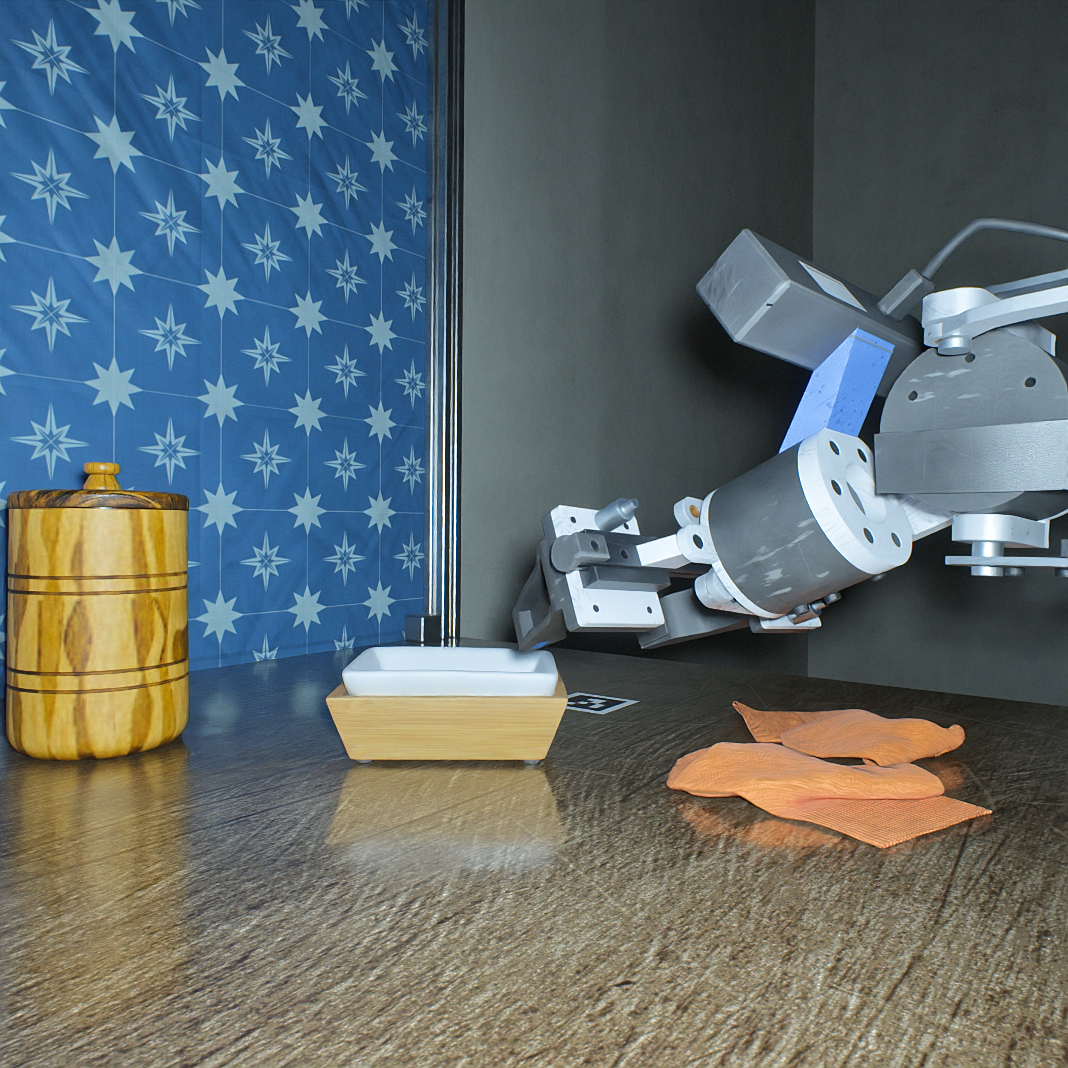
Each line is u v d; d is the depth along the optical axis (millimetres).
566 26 1295
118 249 662
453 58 933
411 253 917
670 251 1595
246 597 758
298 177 797
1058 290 220
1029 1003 227
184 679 486
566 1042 208
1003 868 316
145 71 677
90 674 441
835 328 294
